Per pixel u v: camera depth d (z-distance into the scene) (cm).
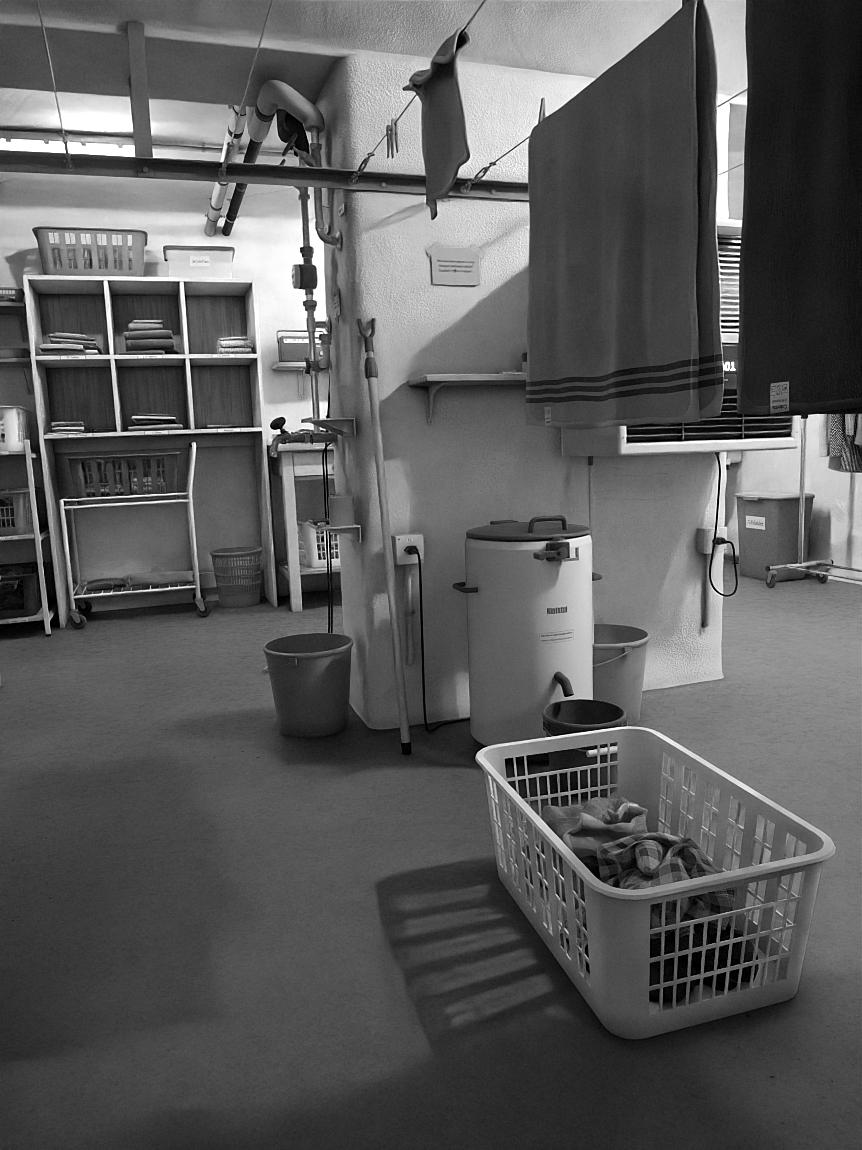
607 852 138.7
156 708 278.5
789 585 457.6
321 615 424.1
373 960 137.0
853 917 143.1
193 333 453.2
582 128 166.3
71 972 136.0
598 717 209.5
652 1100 105.0
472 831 181.9
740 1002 120.0
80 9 194.6
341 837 181.3
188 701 285.1
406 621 246.0
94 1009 126.5
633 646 236.9
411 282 233.8
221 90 236.5
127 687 305.0
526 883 158.9
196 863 171.8
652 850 135.2
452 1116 103.9
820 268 110.9
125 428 448.8
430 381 222.6
